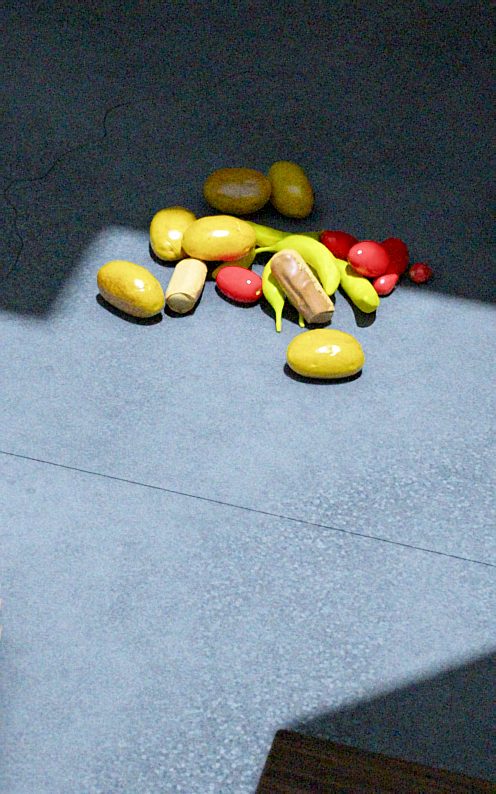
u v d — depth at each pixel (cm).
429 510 241.9
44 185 295.7
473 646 223.5
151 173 300.6
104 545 232.7
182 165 303.1
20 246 282.1
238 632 222.7
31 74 322.7
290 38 339.3
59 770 204.6
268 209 294.7
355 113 319.9
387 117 319.5
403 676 219.0
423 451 251.1
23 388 255.7
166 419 252.7
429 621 226.3
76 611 223.6
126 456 246.2
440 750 210.5
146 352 263.9
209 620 223.9
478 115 322.2
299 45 337.4
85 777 204.1
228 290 272.8
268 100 321.3
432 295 279.5
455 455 250.9
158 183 298.4
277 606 226.5
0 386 255.7
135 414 253.0
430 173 306.4
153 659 218.4
